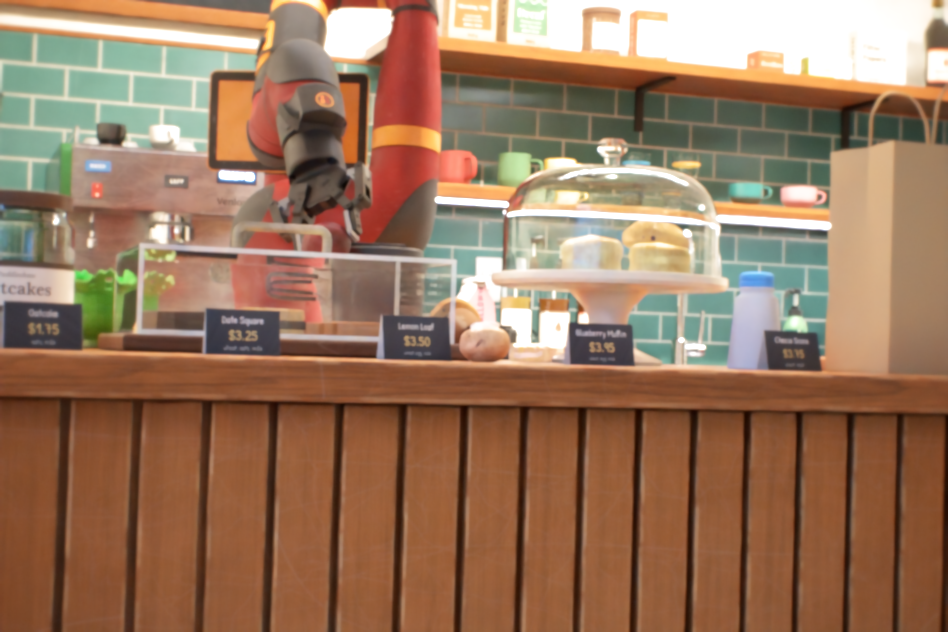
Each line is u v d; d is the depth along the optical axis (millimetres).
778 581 1557
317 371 1351
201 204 3105
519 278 1688
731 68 3849
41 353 1272
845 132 4226
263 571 1379
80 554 1323
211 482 1363
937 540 1623
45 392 1272
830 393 1529
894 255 1658
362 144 2357
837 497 1582
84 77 3538
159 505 1346
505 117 3893
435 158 2289
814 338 1625
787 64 4012
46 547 1313
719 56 4116
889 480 1604
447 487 1438
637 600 1506
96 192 3028
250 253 1507
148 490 1343
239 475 1371
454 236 3841
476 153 3864
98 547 1328
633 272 1636
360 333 1571
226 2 3646
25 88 3493
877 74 4133
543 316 3601
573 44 3970
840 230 1747
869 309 1697
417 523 1427
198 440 1359
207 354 1381
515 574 1475
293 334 1520
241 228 1605
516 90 3904
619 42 3825
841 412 1589
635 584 1511
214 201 3114
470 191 3606
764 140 4148
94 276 1785
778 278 4156
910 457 1614
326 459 1398
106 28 3566
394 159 2259
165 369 1306
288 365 1342
